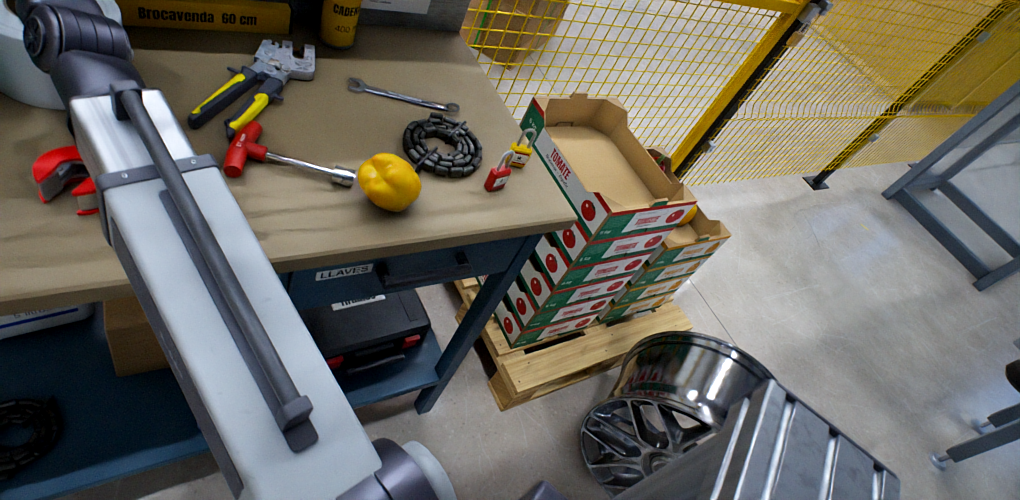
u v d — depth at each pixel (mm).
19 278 602
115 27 585
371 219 833
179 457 1141
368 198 857
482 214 927
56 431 1081
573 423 1790
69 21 547
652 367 1544
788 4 1874
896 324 2849
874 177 3938
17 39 672
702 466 417
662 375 1495
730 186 3108
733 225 2869
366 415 1563
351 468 440
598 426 1585
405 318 1424
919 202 3643
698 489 415
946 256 3562
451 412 1661
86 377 1169
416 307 1457
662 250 1632
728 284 2543
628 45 3803
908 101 3066
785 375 2300
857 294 2892
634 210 1312
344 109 965
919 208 3621
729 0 1723
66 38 543
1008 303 3463
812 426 393
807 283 2785
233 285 445
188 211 461
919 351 2772
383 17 1160
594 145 1604
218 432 426
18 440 1063
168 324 441
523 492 1589
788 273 2779
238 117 830
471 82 1162
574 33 3609
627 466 1563
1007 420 2445
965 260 3455
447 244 887
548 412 1782
